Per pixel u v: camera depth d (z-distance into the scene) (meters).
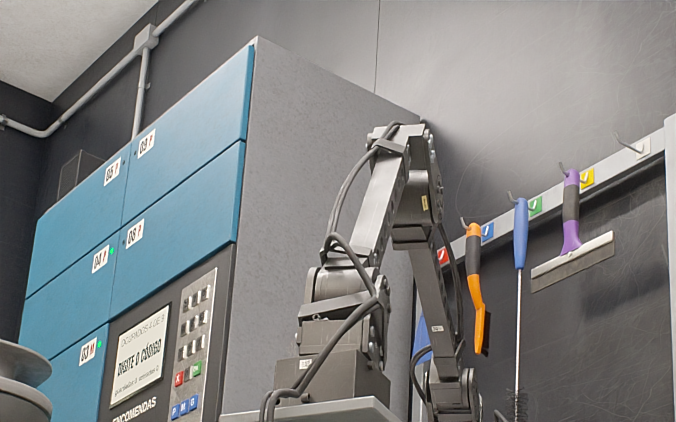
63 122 5.050
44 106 5.226
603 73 2.739
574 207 2.564
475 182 2.977
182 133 3.113
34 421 2.306
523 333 2.717
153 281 3.024
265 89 2.958
